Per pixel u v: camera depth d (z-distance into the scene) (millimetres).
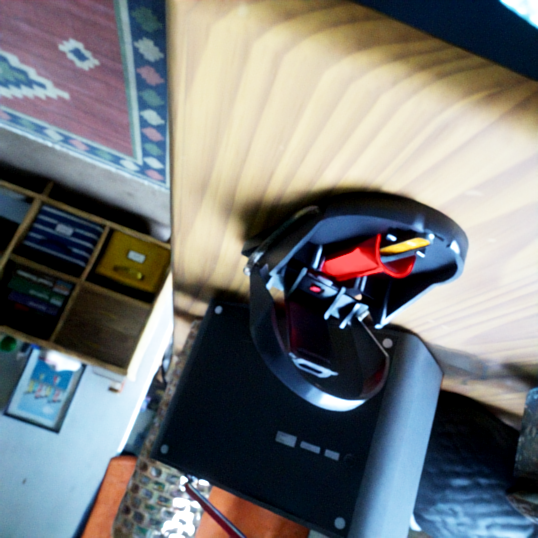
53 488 2567
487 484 375
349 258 204
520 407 390
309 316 222
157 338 2867
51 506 2543
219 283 346
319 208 185
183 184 216
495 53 145
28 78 1718
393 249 186
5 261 2430
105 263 2528
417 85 124
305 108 142
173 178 218
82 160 2229
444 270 196
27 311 2479
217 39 128
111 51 1428
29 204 2576
